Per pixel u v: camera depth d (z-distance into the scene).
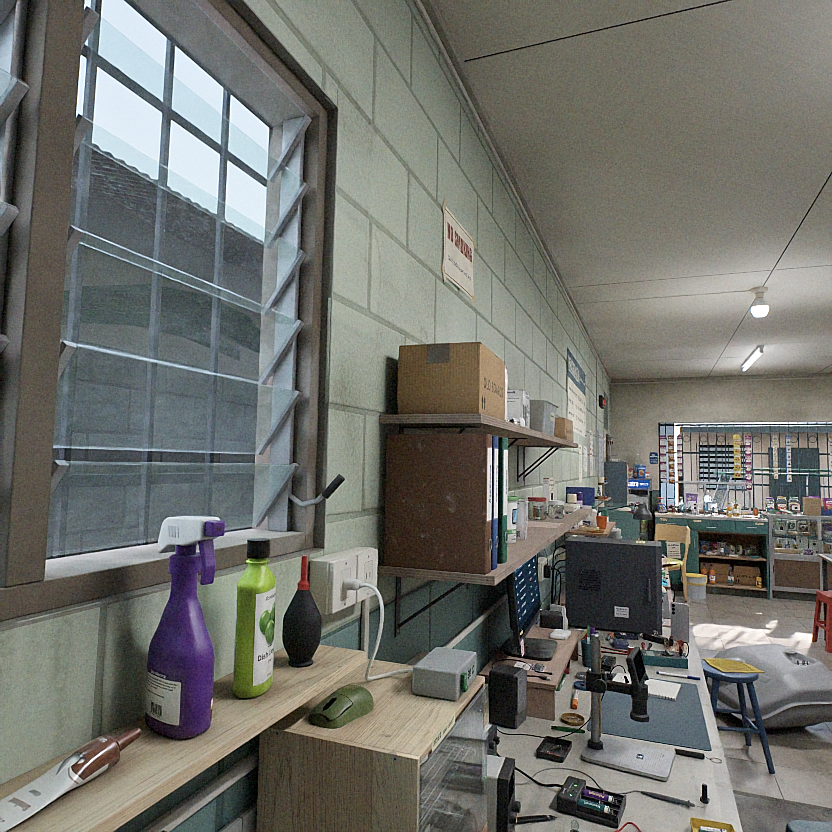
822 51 1.713
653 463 8.038
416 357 1.261
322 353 1.075
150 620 0.680
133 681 0.657
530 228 2.881
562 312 3.889
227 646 0.803
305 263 1.068
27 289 0.570
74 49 0.619
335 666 0.841
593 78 1.859
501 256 2.313
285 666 0.836
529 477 2.783
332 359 1.077
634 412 8.179
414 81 1.473
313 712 0.845
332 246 1.085
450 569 1.177
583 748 1.597
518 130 2.160
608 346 6.033
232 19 0.856
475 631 1.921
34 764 0.551
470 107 1.907
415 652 1.436
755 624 5.799
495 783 1.124
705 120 2.071
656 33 1.658
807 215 2.827
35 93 0.587
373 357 1.236
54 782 0.502
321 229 1.084
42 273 0.584
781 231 3.026
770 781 2.878
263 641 0.732
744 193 2.617
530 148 2.282
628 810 1.311
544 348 3.223
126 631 0.649
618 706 1.877
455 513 1.182
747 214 2.833
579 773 1.466
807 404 7.439
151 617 0.682
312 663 0.848
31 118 0.586
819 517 6.868
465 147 1.876
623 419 8.224
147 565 0.702
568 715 1.799
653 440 8.062
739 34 1.654
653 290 4.087
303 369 1.052
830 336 5.375
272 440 1.049
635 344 5.906
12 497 0.555
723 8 1.561
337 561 0.995
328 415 1.061
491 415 1.310
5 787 0.515
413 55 1.469
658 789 1.398
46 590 0.584
